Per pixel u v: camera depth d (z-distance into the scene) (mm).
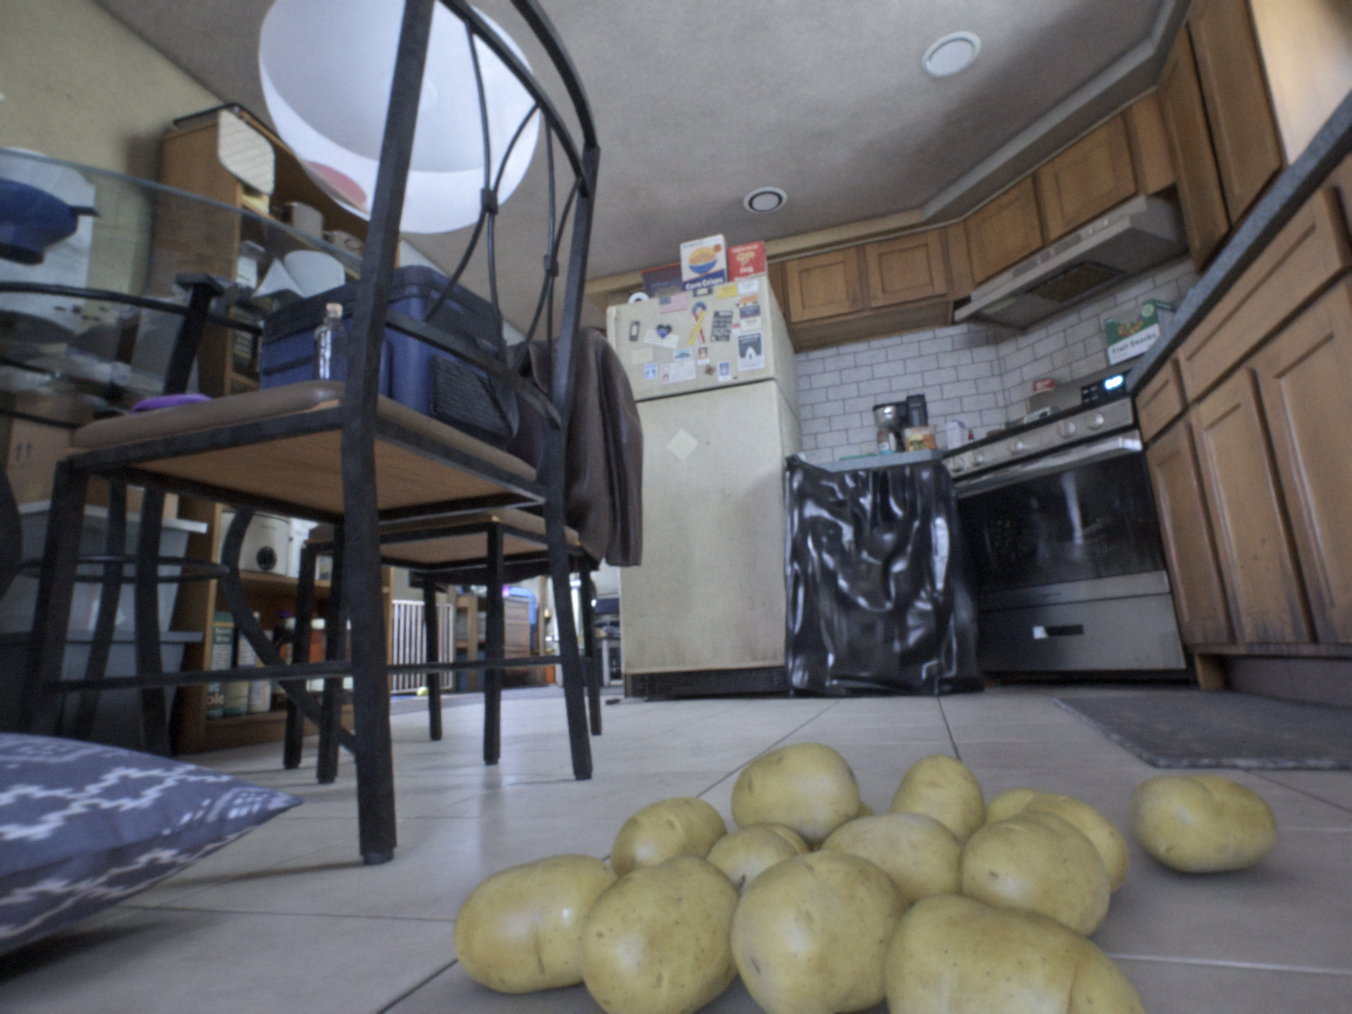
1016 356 3469
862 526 2605
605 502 1787
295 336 1093
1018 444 2607
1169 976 361
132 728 1756
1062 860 382
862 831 443
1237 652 1804
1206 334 1711
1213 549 1838
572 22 2348
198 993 406
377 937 473
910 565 2510
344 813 918
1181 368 1875
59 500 858
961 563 2565
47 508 1632
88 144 2140
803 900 322
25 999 417
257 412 796
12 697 1583
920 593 2518
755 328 3078
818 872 336
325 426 765
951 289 3383
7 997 422
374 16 2294
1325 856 540
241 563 2131
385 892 570
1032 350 3396
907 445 3274
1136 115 2726
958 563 2553
